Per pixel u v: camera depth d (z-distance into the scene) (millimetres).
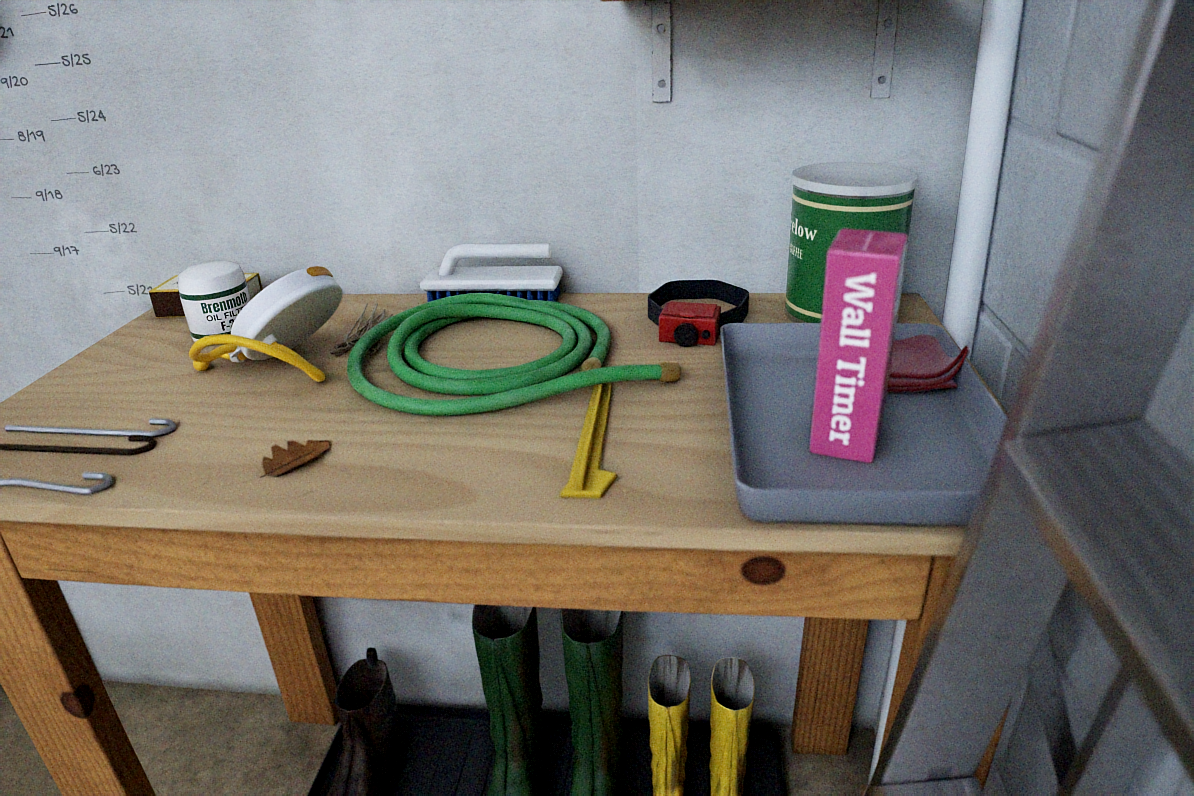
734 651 1305
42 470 675
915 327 791
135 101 989
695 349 851
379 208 1023
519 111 950
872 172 860
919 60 878
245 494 631
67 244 1092
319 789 1280
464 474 646
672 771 1154
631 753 1330
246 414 756
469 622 1336
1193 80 336
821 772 1283
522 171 983
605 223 1002
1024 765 748
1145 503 361
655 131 945
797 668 1308
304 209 1034
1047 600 485
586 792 1162
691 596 637
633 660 1337
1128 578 324
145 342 935
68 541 684
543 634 1330
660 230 999
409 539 640
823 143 931
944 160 924
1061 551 365
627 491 615
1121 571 328
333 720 1400
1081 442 413
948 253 974
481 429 712
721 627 1284
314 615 1324
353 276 1070
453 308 921
